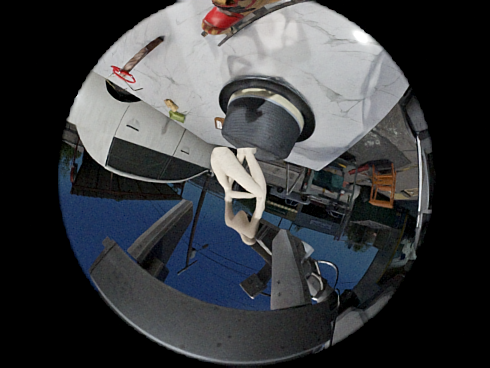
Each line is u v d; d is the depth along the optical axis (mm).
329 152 321
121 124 520
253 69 140
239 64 134
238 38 76
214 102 282
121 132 558
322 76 100
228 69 150
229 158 90
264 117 191
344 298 122
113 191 1711
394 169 658
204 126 504
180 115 395
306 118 222
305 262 185
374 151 790
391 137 411
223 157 89
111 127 428
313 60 80
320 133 253
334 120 180
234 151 2972
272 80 144
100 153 424
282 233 76
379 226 1632
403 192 670
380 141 591
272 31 54
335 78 89
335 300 151
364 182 1732
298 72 116
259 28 53
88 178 981
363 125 134
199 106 321
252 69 141
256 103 186
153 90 225
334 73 82
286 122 200
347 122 160
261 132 201
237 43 87
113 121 422
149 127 833
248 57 114
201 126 514
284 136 210
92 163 1468
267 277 161
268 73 141
